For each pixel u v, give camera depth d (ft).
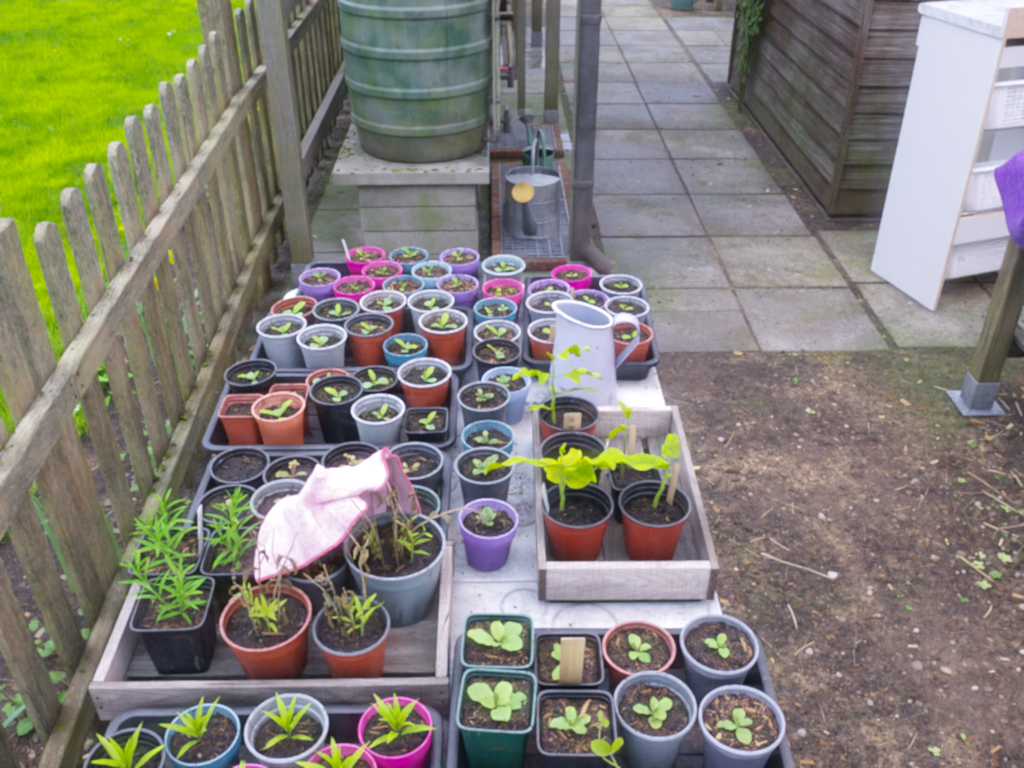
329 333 5.800
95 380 6.451
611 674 3.722
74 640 5.962
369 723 3.468
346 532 3.746
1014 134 11.837
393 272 6.553
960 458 9.175
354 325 5.837
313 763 3.257
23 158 16.206
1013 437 9.459
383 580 3.824
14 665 5.199
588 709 3.429
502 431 5.038
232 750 3.354
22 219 13.762
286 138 11.011
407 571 3.938
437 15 10.649
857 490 8.768
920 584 7.744
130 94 19.394
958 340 11.065
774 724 3.423
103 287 6.638
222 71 10.098
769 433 9.516
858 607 7.539
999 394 10.120
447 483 4.709
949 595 7.638
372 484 3.764
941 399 10.033
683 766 3.568
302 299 6.162
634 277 6.655
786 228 13.746
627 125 17.669
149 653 3.757
